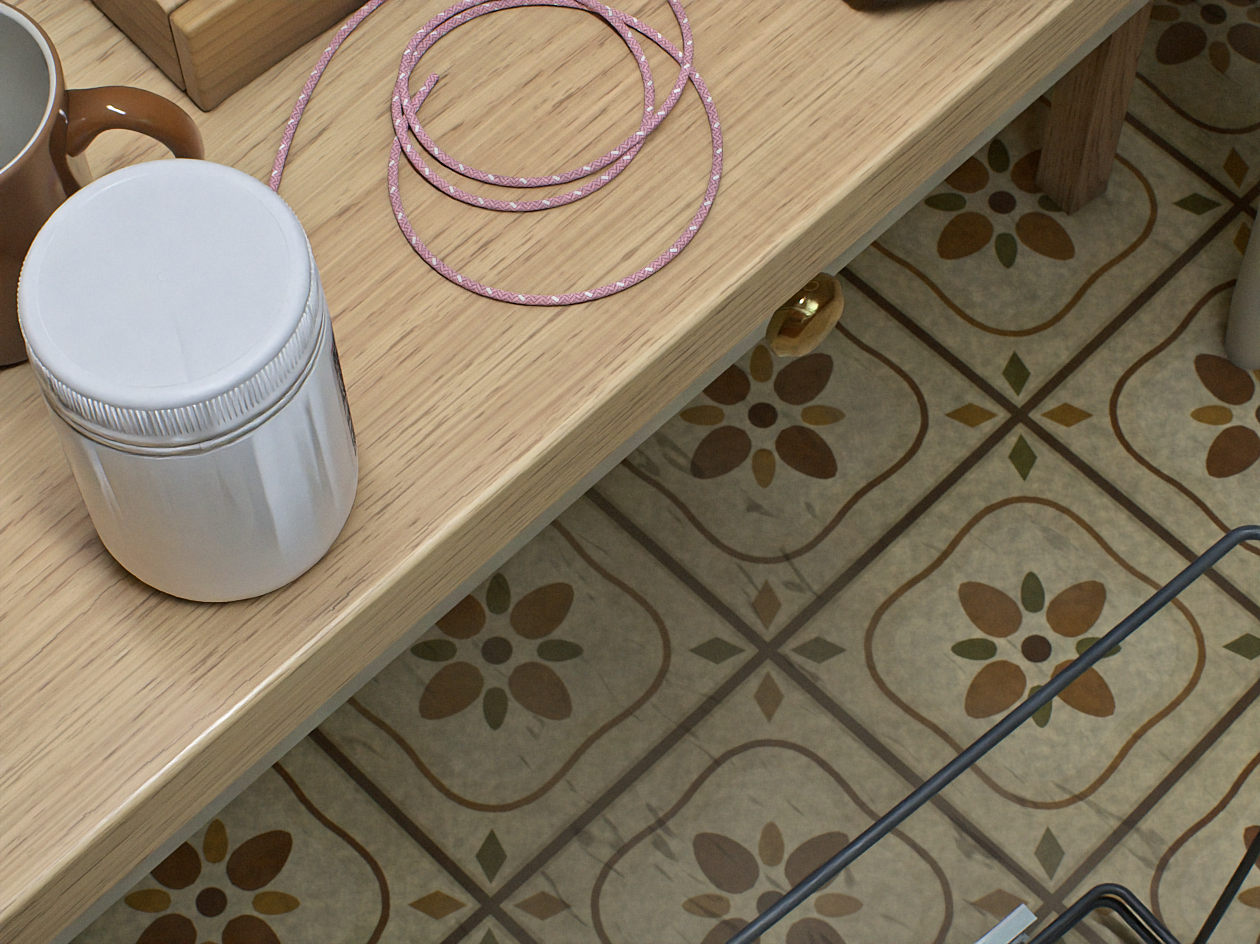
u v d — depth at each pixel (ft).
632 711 5.161
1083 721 5.139
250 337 2.240
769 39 2.877
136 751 2.483
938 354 5.541
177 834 2.927
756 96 2.840
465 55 2.870
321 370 2.344
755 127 2.820
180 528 2.395
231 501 2.365
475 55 2.870
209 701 2.508
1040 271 5.638
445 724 5.151
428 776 5.099
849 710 5.157
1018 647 5.217
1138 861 4.998
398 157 2.797
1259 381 5.503
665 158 2.802
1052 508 5.365
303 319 2.261
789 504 5.375
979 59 2.862
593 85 2.849
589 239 2.754
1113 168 5.766
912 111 2.829
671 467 5.419
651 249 2.747
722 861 5.011
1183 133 5.810
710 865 5.007
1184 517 5.351
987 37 2.877
